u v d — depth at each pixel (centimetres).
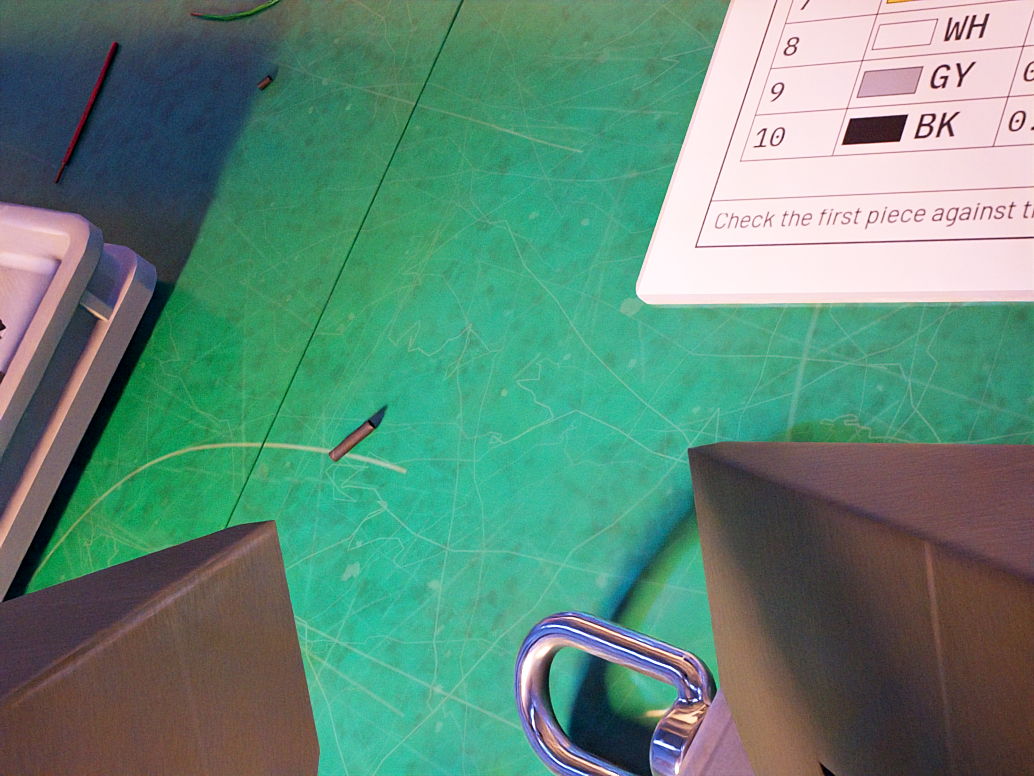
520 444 52.0
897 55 49.5
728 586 9.6
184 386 60.0
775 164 50.4
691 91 53.1
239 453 57.7
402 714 50.9
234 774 8.9
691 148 52.1
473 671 50.2
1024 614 5.7
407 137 58.6
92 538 59.9
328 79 61.5
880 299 47.3
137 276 61.1
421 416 54.3
